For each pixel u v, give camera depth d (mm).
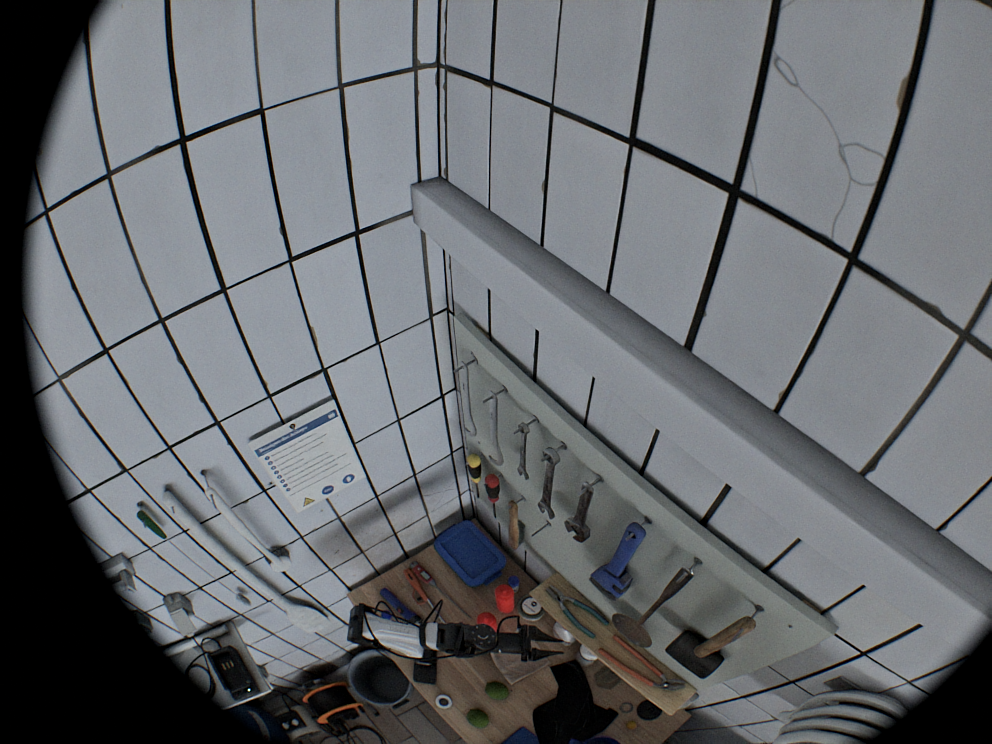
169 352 590
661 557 721
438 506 1407
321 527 1061
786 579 559
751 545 592
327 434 917
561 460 837
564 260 669
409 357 1012
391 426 1076
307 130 623
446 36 677
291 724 1130
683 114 446
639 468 724
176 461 663
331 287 790
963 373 311
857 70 305
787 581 558
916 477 370
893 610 420
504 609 1274
